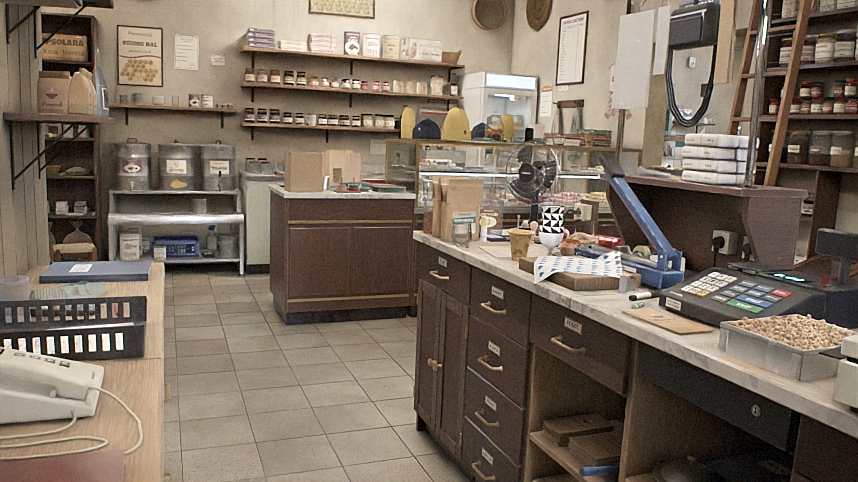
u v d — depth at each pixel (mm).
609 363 1625
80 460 829
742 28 4302
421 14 6787
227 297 5178
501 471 2169
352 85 6442
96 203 5651
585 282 1804
